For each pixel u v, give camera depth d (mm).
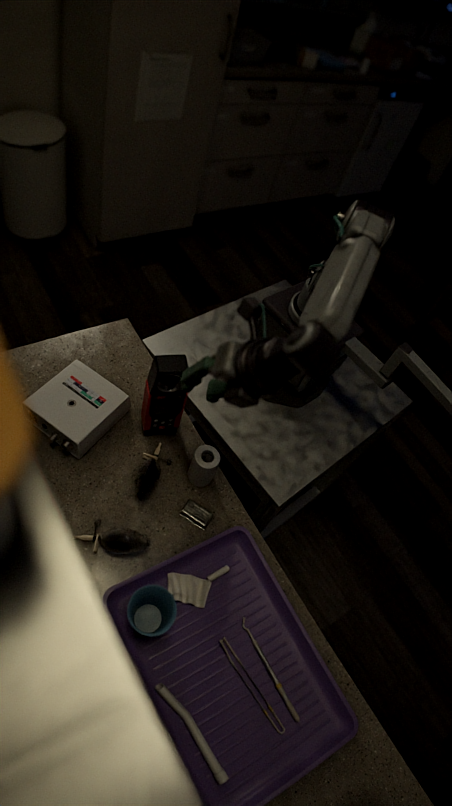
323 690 647
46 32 1891
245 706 616
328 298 499
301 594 1631
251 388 549
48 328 2062
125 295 2287
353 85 2453
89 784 196
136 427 837
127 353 930
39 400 763
